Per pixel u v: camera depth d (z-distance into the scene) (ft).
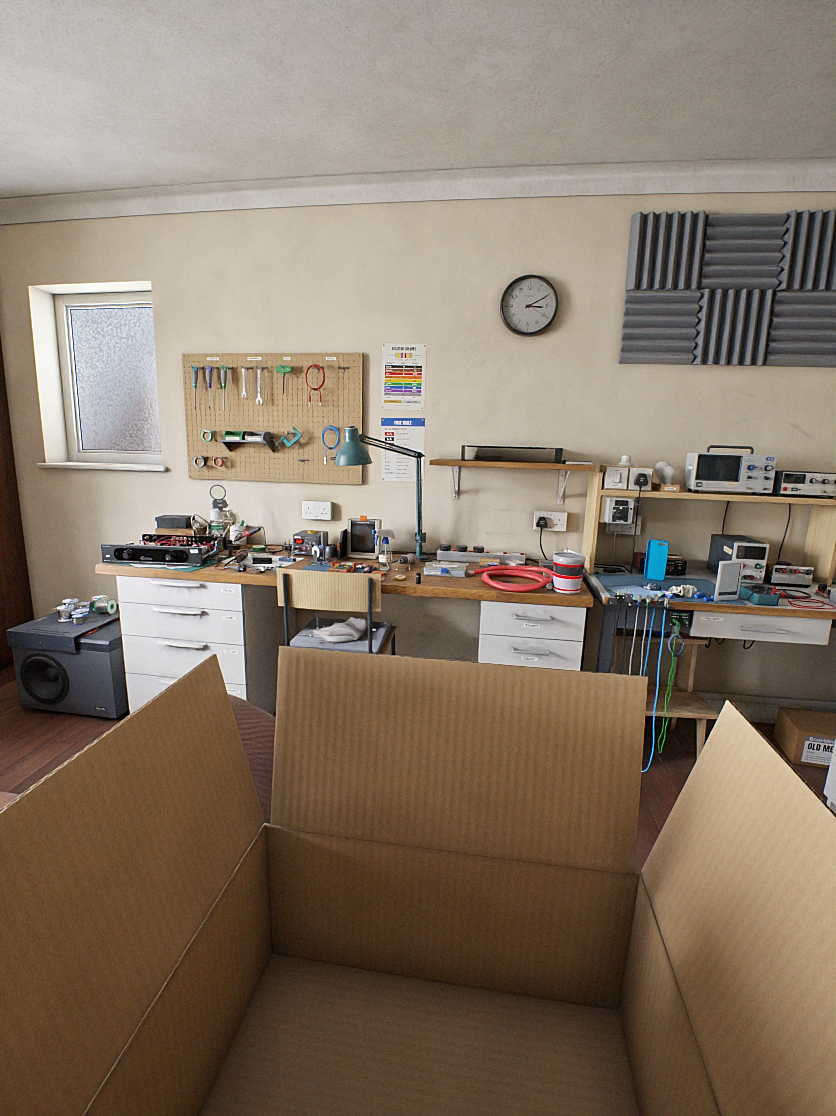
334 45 4.865
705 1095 0.926
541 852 1.444
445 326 7.771
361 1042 1.407
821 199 6.736
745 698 8.141
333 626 7.385
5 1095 0.734
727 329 7.094
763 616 6.001
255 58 5.051
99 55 5.006
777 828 0.976
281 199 7.725
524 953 1.511
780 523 7.607
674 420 7.552
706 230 6.959
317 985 1.559
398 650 8.910
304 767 1.544
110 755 1.043
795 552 7.653
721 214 6.892
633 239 7.098
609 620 6.333
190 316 8.313
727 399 7.391
